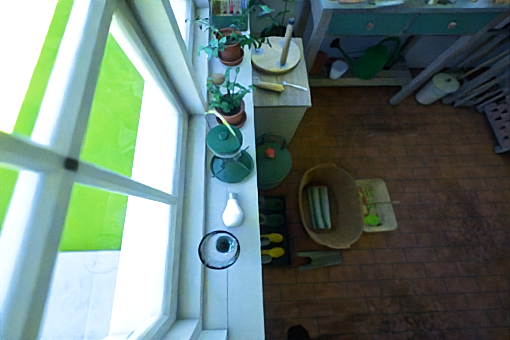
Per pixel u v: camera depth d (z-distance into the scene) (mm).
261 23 1453
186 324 432
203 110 594
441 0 977
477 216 1513
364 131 1712
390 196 1547
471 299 1346
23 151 155
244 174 578
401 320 1303
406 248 1436
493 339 1281
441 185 1581
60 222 183
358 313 1310
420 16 1010
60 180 185
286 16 1410
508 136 1618
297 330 1276
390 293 1348
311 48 1184
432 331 1288
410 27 1067
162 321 390
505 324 1306
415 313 1316
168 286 428
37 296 162
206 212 553
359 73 1575
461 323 1304
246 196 569
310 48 1184
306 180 1482
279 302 1321
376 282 1367
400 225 1483
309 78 1612
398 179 1589
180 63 419
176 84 481
